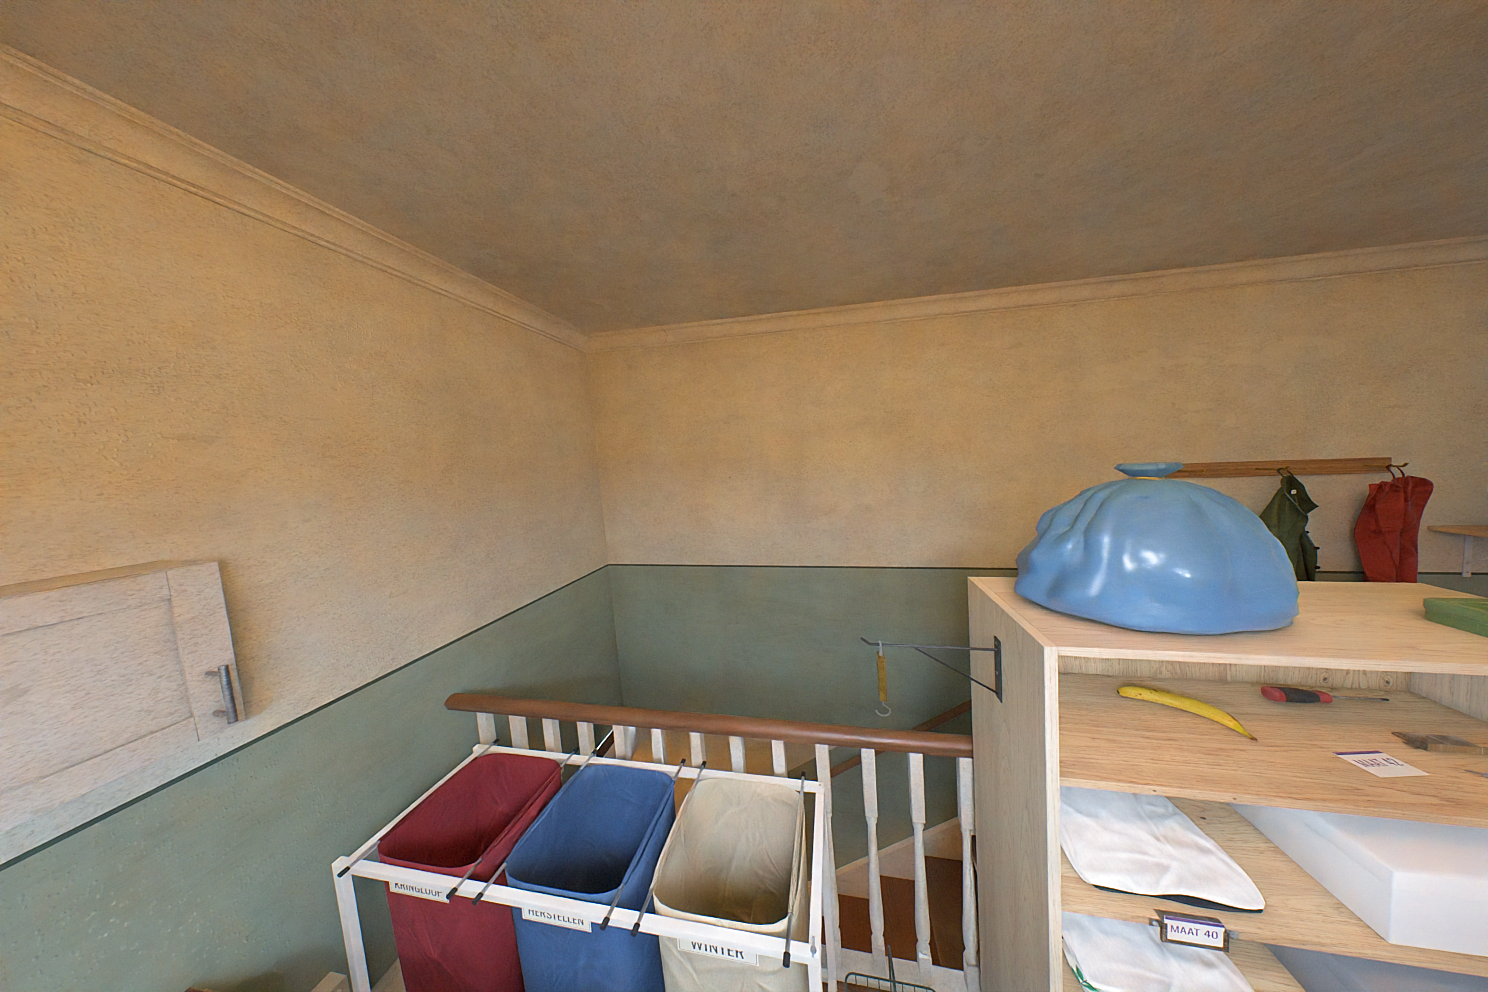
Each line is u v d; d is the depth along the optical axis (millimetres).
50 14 580
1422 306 1553
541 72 696
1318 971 684
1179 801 839
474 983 901
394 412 1226
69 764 605
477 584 1472
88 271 728
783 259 1399
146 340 786
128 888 732
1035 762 671
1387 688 827
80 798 691
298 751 968
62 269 703
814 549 2084
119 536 744
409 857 1013
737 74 715
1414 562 1546
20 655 573
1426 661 538
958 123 844
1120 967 715
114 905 717
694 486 2175
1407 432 1596
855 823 2178
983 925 1006
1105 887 677
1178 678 896
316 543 1024
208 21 597
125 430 757
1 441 643
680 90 741
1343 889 644
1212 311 1678
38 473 671
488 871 902
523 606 1680
